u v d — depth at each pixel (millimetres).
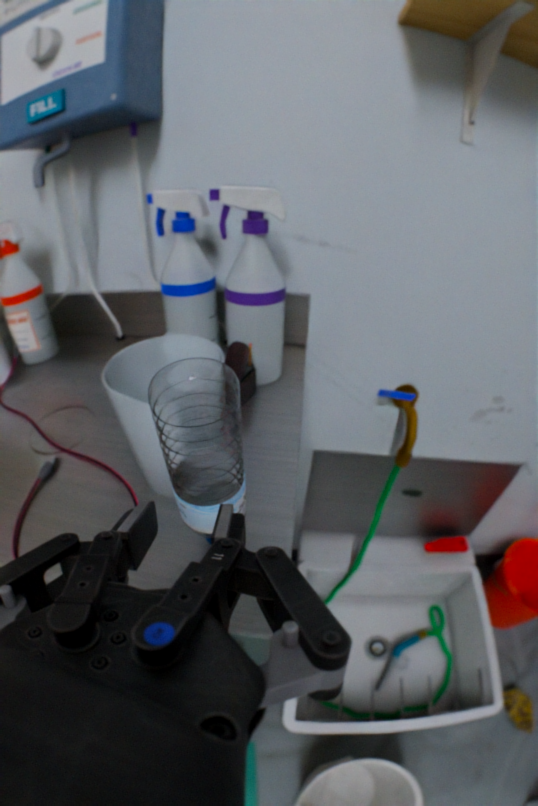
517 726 543
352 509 906
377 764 464
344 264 510
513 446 702
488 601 888
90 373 514
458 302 517
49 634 68
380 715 668
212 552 120
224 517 151
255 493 332
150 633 68
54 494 313
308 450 784
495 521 902
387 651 846
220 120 384
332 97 346
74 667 59
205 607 88
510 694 616
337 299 550
